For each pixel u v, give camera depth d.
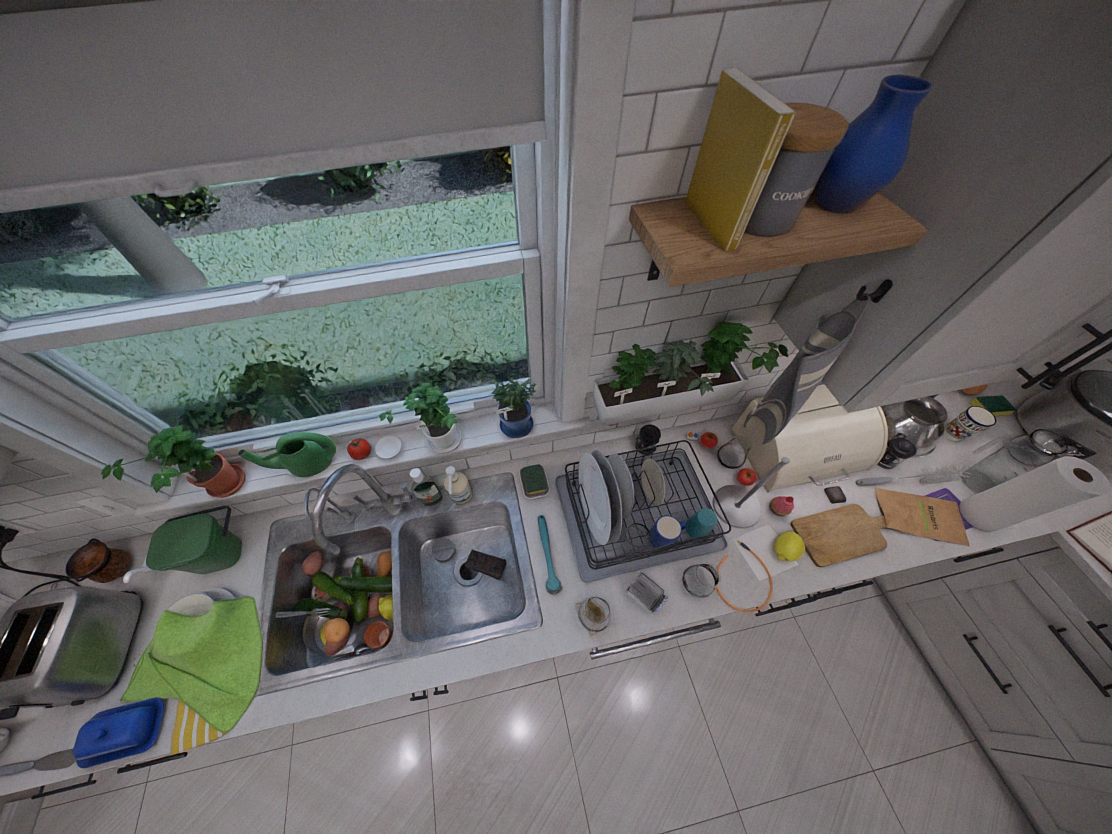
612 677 1.831
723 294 0.941
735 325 0.982
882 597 1.978
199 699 1.035
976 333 0.727
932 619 1.701
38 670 0.927
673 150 0.646
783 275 0.931
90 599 1.037
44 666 0.931
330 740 1.737
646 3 0.492
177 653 1.037
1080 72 0.476
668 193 0.703
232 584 1.204
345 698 1.042
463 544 1.441
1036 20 0.502
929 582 1.674
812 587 1.153
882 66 0.608
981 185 0.586
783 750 1.676
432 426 1.166
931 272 0.671
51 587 1.208
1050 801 1.409
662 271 0.638
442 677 1.061
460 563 1.404
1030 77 0.517
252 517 1.316
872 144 0.582
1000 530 1.225
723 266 0.614
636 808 1.593
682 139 0.633
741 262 0.615
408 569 1.283
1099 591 1.177
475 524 1.434
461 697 1.806
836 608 1.958
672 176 0.680
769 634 1.905
